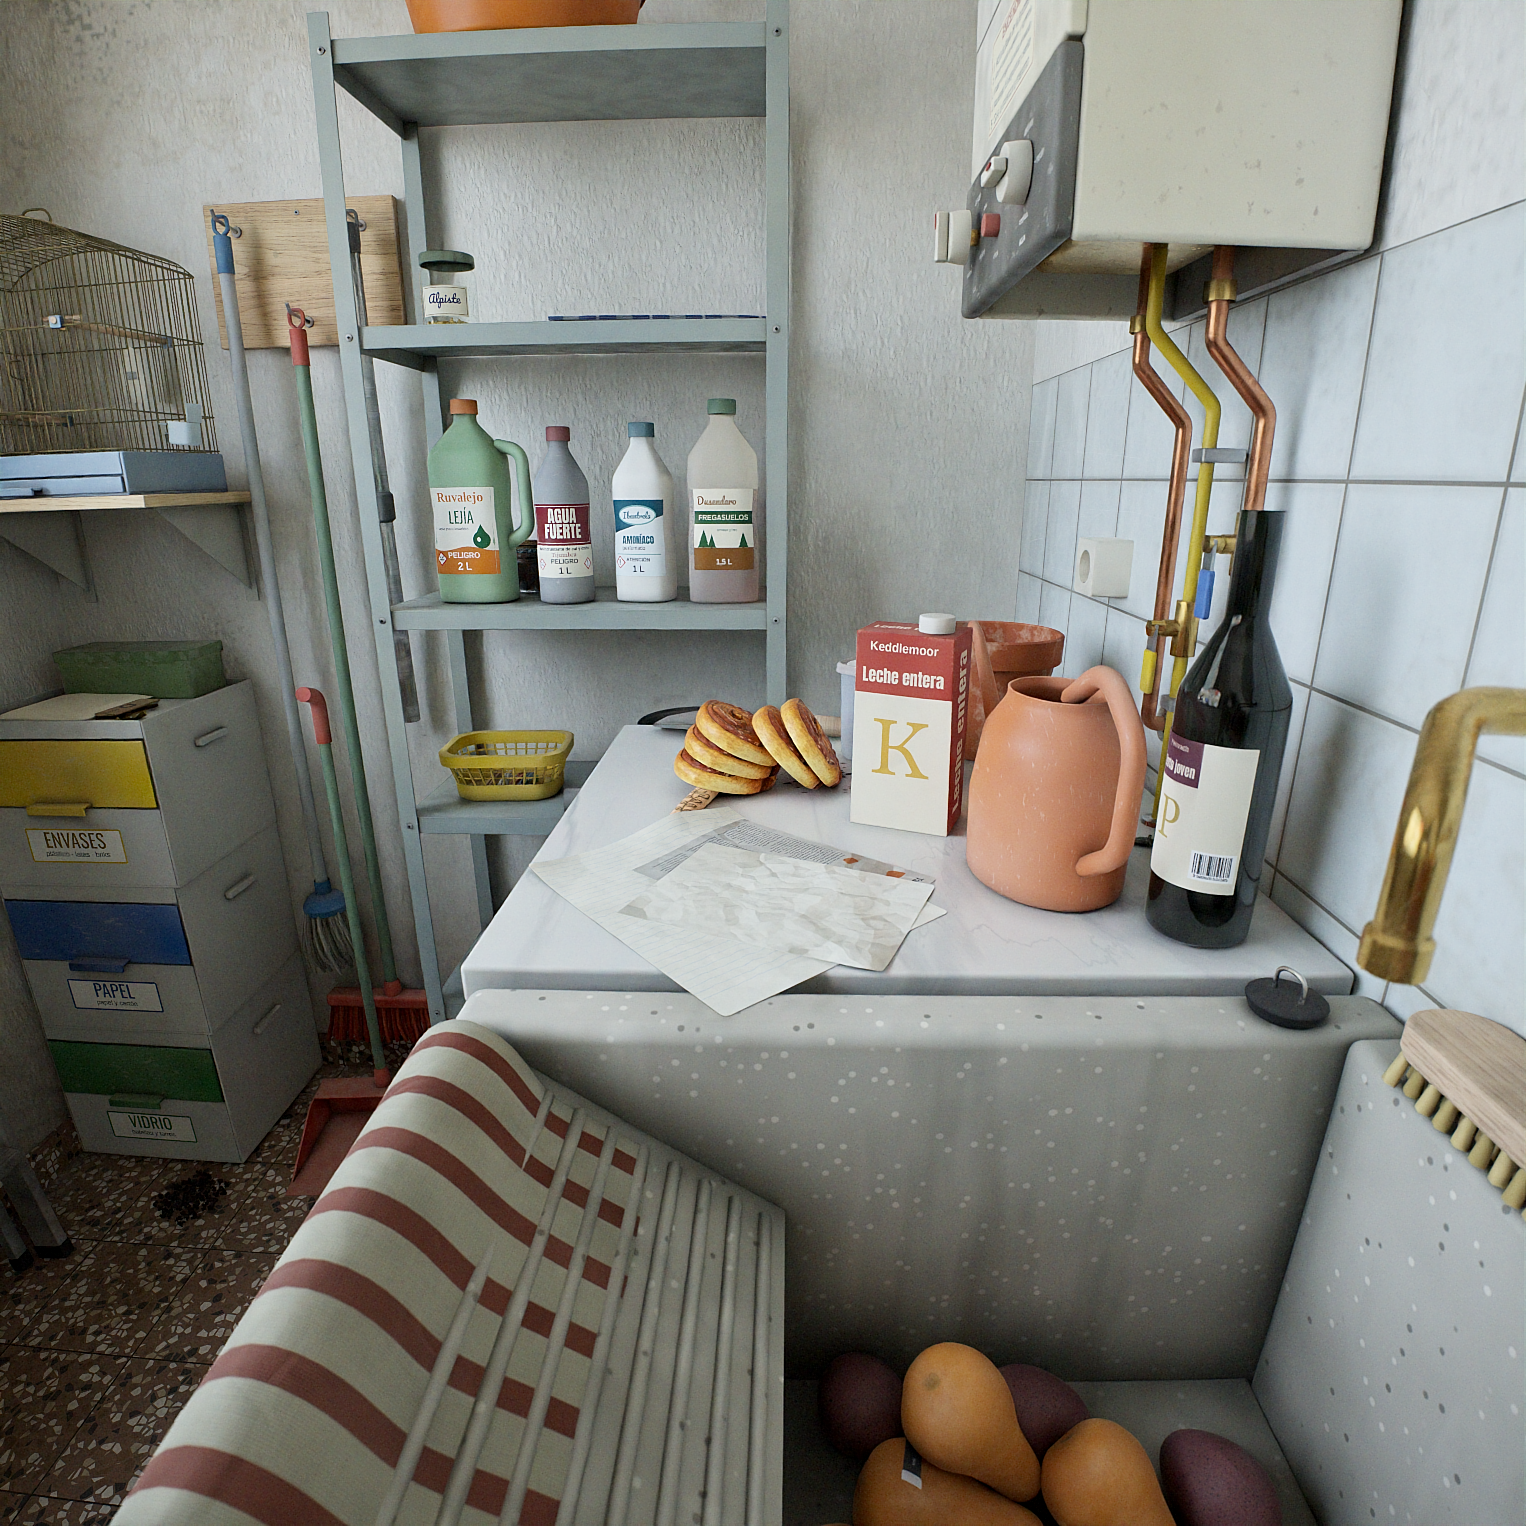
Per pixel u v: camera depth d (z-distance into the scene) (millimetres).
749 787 903
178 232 1359
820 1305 591
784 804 890
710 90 1195
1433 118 496
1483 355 468
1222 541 678
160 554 1526
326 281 1361
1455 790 252
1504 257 449
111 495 1224
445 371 1421
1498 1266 386
